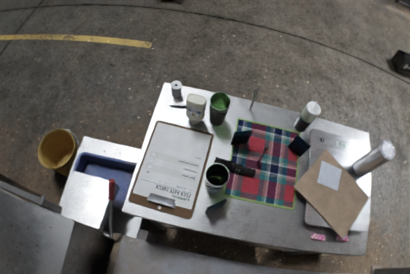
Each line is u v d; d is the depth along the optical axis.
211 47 2.288
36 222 0.763
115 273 1.044
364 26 2.638
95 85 2.100
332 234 0.842
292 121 1.019
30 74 2.160
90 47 2.279
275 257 1.603
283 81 2.162
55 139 1.713
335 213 0.835
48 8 2.591
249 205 0.885
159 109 1.024
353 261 1.569
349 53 2.378
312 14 2.602
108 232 1.131
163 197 0.880
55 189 1.743
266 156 0.954
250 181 0.915
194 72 2.166
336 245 0.825
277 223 0.861
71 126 1.944
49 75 2.149
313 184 0.877
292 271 0.983
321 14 2.622
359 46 2.449
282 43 2.353
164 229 1.668
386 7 2.982
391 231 1.644
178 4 2.543
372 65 2.343
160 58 2.221
